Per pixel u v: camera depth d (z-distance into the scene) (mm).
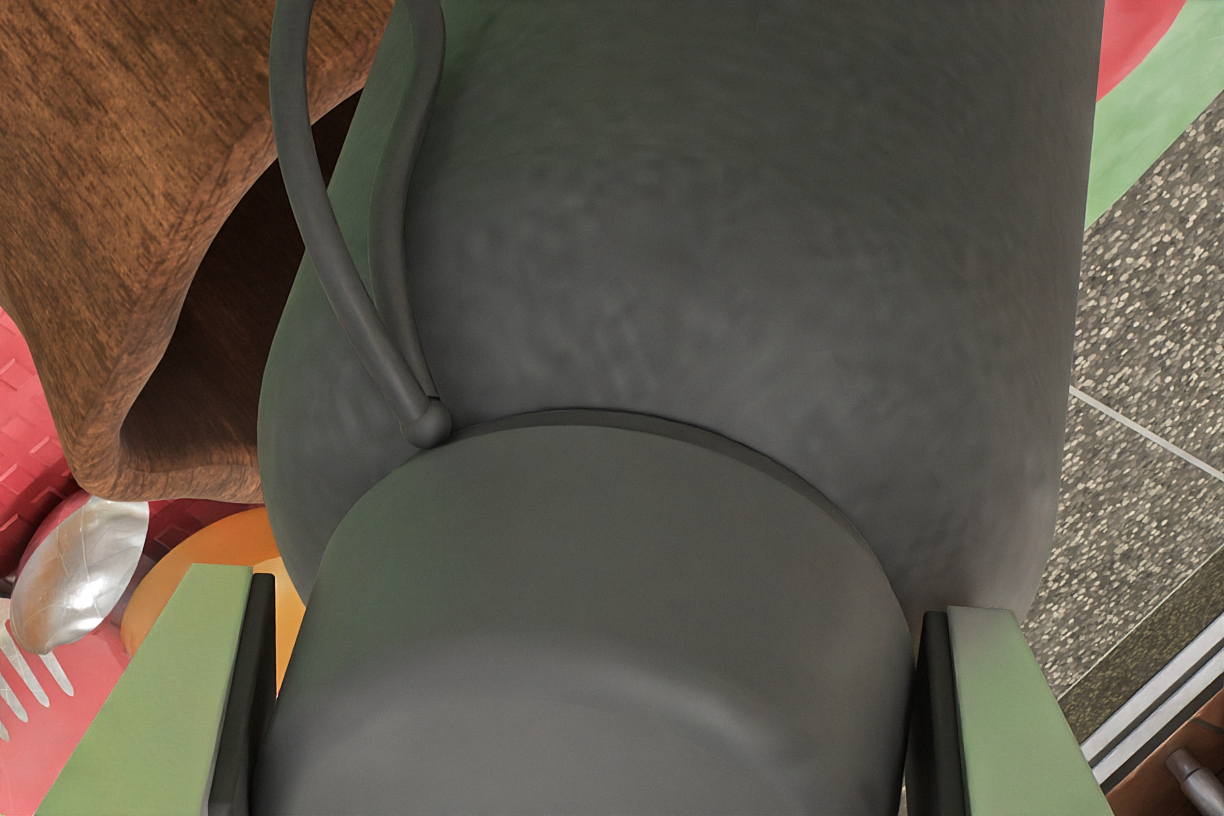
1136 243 2645
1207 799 3510
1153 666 3334
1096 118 964
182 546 853
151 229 500
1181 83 974
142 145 502
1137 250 2654
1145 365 2816
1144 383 2841
